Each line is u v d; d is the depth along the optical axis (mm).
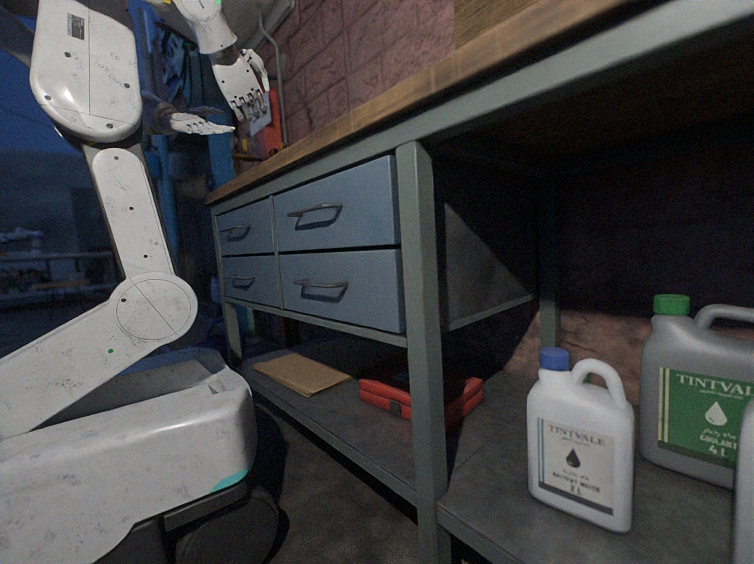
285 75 1825
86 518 495
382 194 527
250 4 1735
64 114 573
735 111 552
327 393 946
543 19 308
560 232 882
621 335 801
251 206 922
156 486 538
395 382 849
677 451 543
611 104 484
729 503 486
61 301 6081
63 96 572
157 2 537
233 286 1116
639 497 508
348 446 699
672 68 386
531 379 948
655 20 266
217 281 3901
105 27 600
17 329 3555
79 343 597
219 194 1045
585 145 706
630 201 756
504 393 874
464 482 564
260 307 955
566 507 481
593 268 834
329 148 606
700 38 257
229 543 621
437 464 523
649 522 464
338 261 640
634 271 768
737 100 502
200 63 2115
